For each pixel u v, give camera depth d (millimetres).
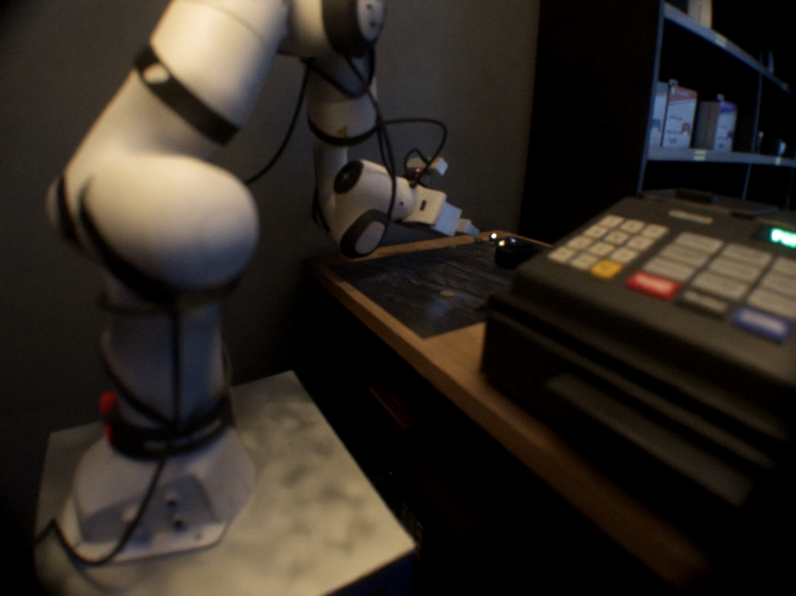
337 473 493
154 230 260
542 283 408
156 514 381
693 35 906
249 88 369
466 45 962
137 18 636
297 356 996
